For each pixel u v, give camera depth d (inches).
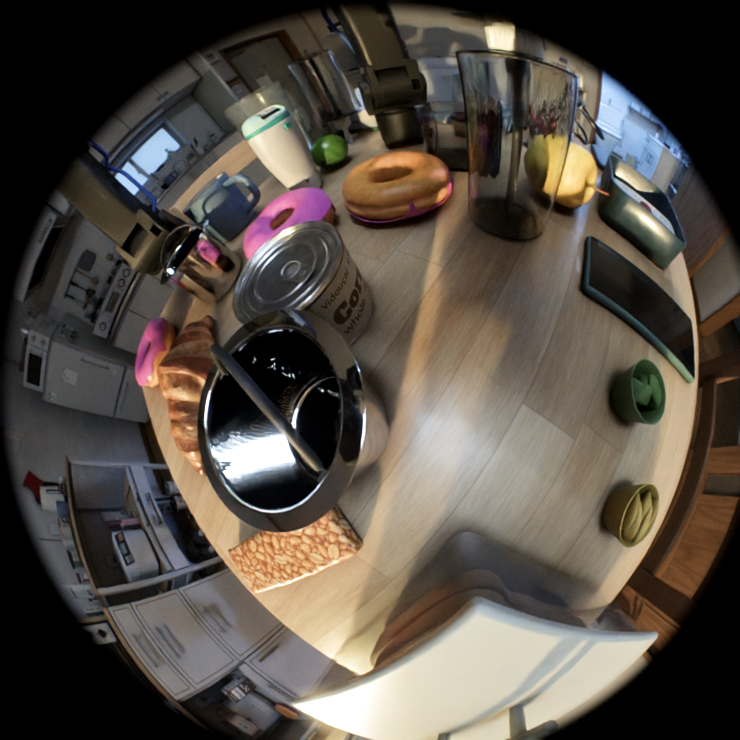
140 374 7.36
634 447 3.40
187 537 36.21
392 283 6.07
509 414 4.62
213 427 3.41
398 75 3.37
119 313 33.19
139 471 29.26
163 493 42.72
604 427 3.84
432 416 5.06
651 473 2.98
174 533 35.48
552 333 4.67
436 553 4.33
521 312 4.98
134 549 15.76
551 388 4.45
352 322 5.33
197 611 15.67
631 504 2.47
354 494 5.11
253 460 4.04
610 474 3.52
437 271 5.80
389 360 5.60
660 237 2.56
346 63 25.10
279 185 10.13
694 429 14.89
